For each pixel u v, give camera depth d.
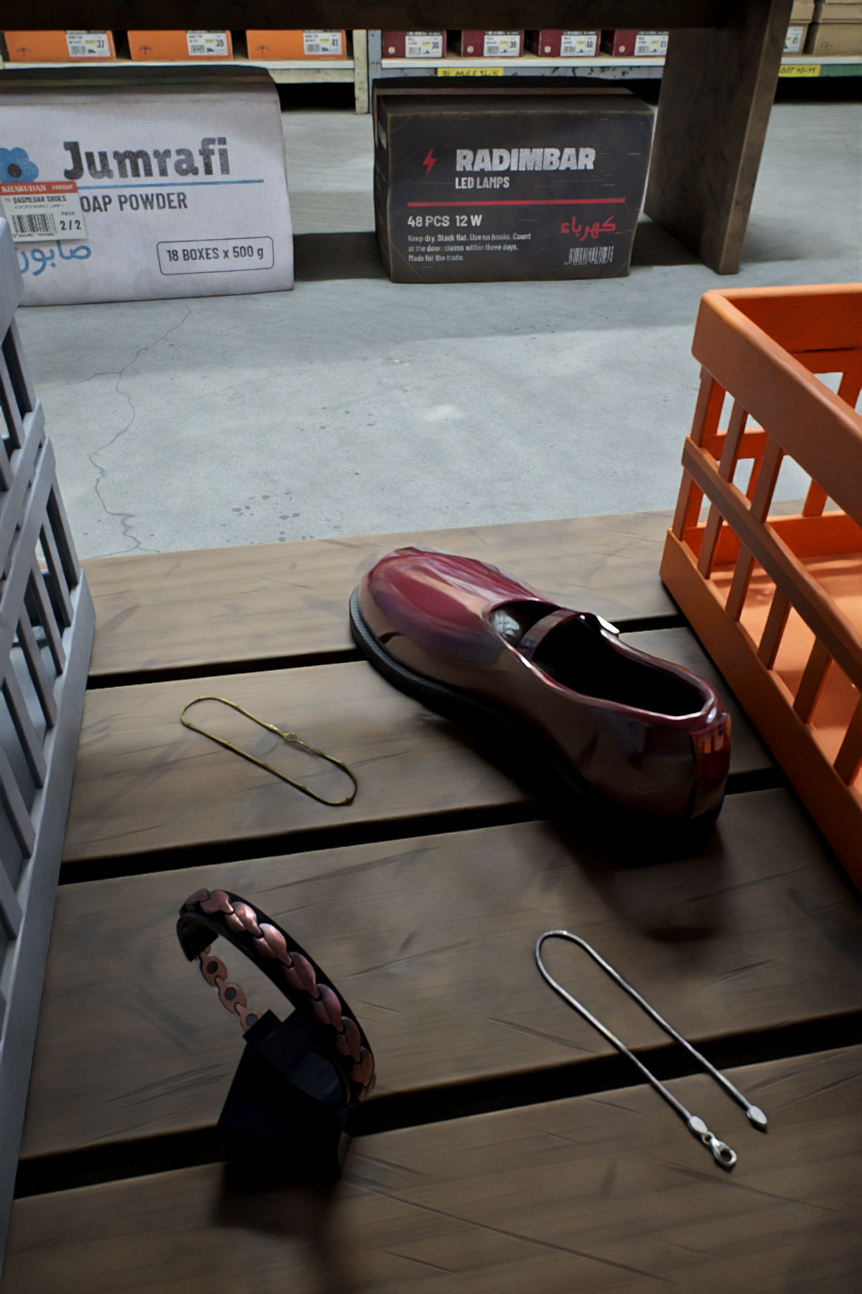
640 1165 0.298
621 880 0.382
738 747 0.441
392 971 0.349
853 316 0.459
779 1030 0.336
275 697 0.461
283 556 0.553
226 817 0.403
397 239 1.466
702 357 0.447
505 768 0.428
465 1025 0.333
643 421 1.155
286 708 0.455
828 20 2.588
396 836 0.411
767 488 0.412
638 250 1.665
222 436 1.104
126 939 0.357
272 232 1.413
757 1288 0.273
